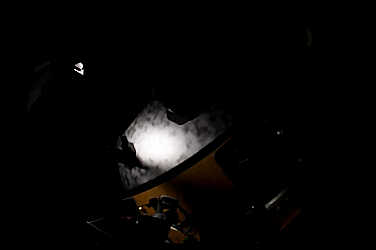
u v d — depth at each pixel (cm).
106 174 273.9
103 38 7.0
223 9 80.6
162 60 114.4
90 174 226.7
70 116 104.9
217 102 38.1
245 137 28.2
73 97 98.6
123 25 89.5
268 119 24.0
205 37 149.3
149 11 89.4
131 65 21.8
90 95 105.2
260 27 118.8
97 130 157.1
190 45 170.8
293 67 63.6
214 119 36.4
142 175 46.2
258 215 7.9
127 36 86.8
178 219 27.0
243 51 107.6
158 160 44.0
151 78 29.1
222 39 128.7
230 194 23.4
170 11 102.6
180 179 36.5
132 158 55.0
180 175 37.3
